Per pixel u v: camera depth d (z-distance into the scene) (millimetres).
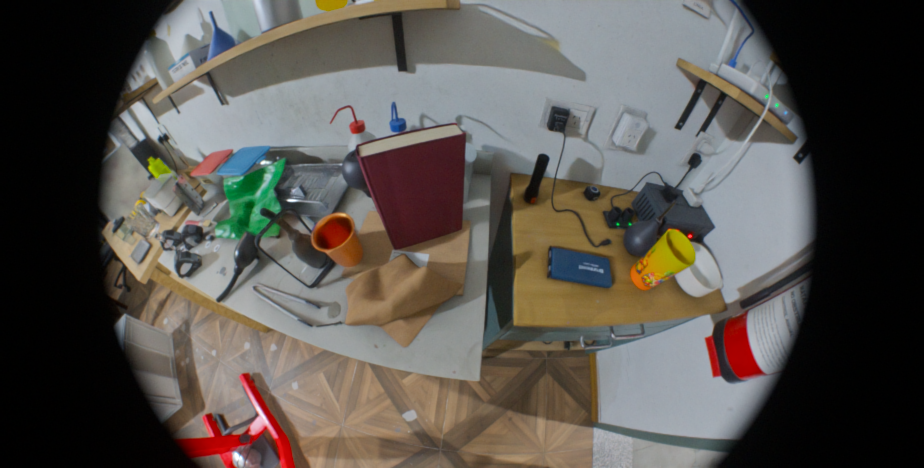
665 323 423
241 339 891
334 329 326
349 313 295
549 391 838
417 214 369
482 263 415
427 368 296
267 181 485
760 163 245
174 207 477
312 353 919
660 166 478
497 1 281
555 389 841
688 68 246
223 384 695
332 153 569
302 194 459
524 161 557
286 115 496
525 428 734
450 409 803
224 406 618
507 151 540
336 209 498
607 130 442
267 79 405
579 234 457
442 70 399
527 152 533
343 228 388
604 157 501
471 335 331
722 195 370
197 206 481
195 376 662
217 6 222
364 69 402
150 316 782
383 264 405
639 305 345
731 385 224
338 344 310
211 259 387
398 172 290
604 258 400
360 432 703
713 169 398
